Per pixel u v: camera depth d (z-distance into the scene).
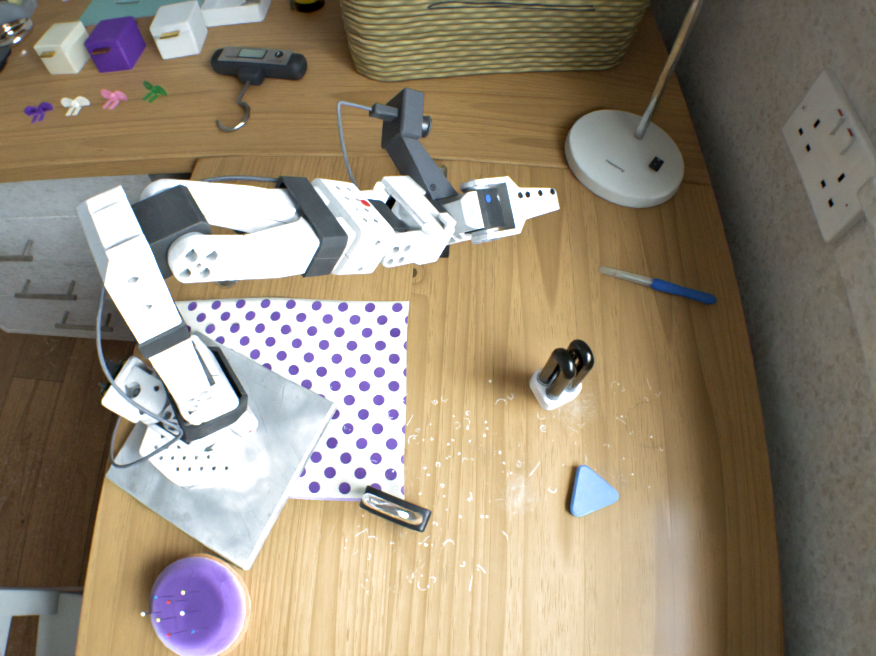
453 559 0.392
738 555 0.391
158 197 0.213
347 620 0.370
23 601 0.543
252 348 0.461
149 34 0.671
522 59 0.602
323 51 0.640
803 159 0.422
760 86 0.499
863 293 0.345
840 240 0.386
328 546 0.394
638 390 0.453
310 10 0.678
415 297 0.486
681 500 0.412
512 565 0.391
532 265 0.504
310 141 0.568
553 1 0.520
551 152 0.568
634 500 0.412
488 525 0.404
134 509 0.397
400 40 0.550
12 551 1.026
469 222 0.354
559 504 0.411
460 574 0.387
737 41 0.538
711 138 0.623
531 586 0.384
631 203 0.531
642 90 0.624
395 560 0.391
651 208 0.539
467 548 0.396
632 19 0.555
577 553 0.395
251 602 0.372
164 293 0.211
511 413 0.443
